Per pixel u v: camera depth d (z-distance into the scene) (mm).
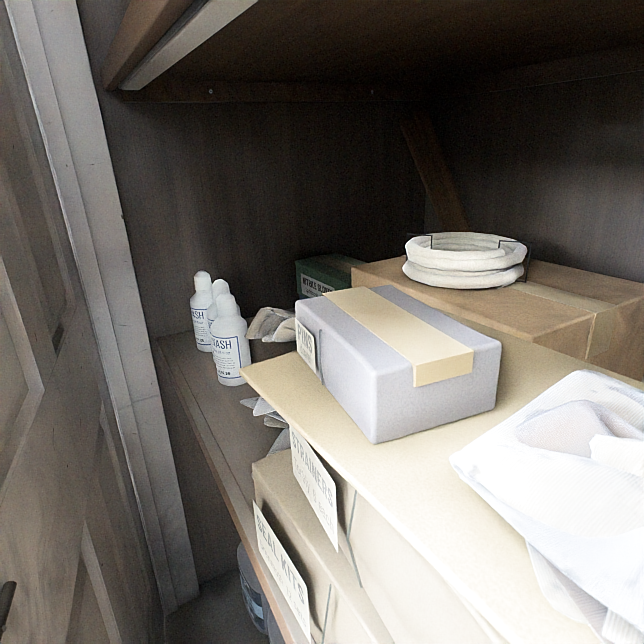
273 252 1204
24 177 683
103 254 976
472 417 346
